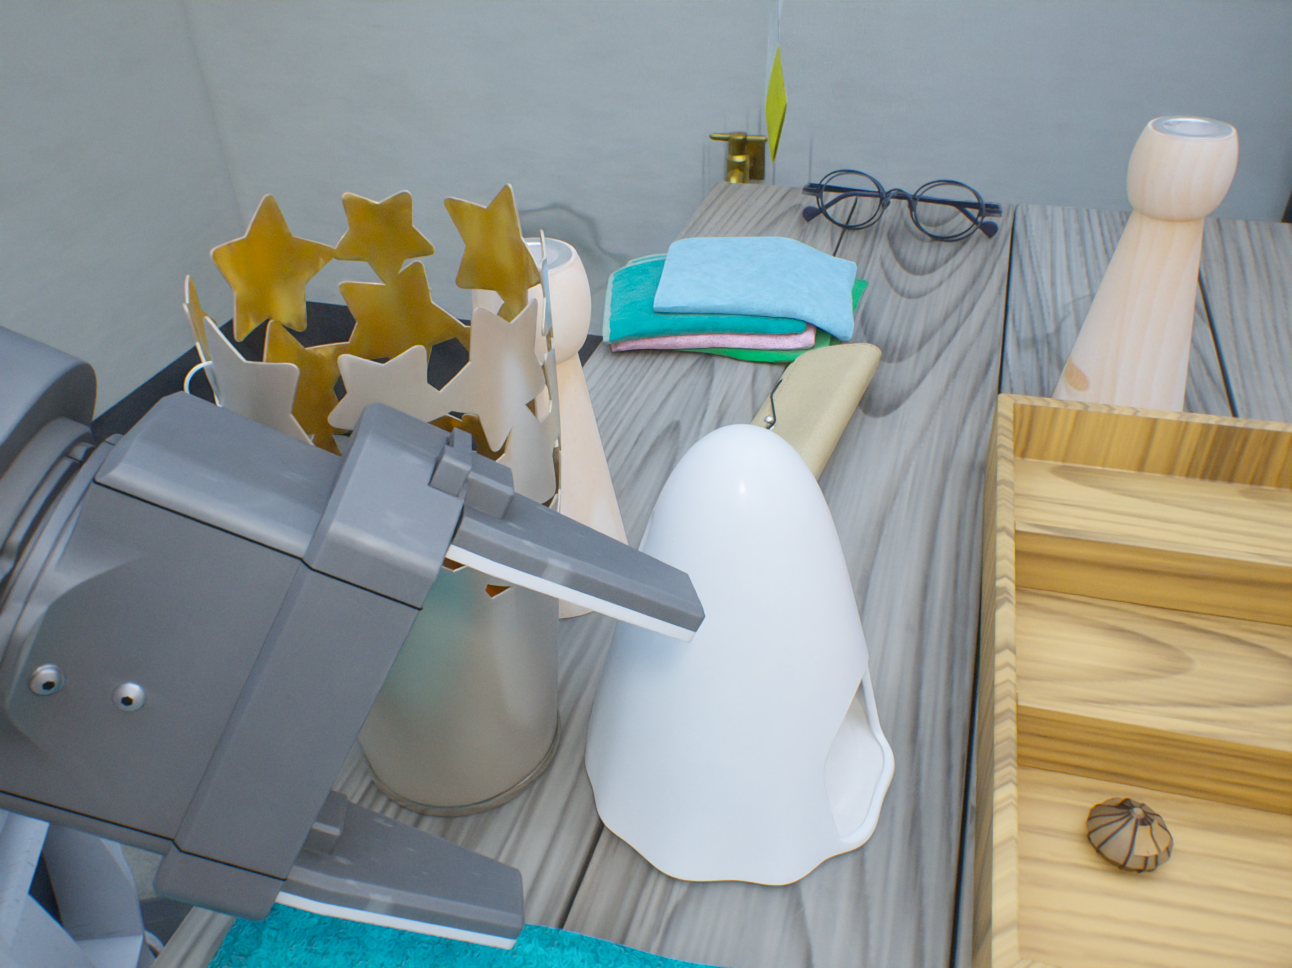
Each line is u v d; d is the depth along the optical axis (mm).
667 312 623
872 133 1486
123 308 1684
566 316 375
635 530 489
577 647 428
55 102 1503
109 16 1571
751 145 1545
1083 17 1323
